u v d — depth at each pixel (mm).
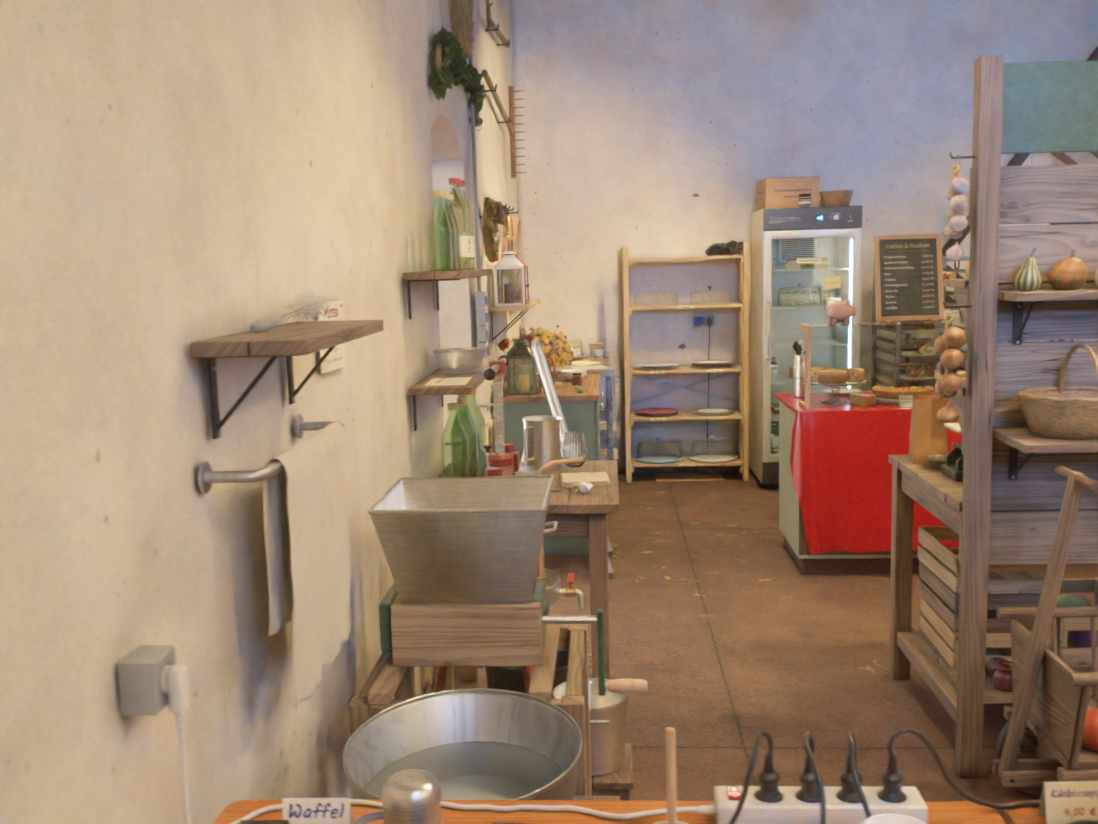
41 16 1186
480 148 5411
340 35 2567
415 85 3591
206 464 1618
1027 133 2987
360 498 2661
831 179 7470
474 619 2343
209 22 1712
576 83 7492
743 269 7275
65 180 1235
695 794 3159
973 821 1461
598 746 2963
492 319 5687
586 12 7415
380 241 2963
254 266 1904
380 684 2277
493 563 2304
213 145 1717
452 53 4005
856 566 5256
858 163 7445
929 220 7474
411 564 2315
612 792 2960
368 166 2835
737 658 4206
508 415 5652
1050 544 3150
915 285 5089
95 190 1308
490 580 2328
